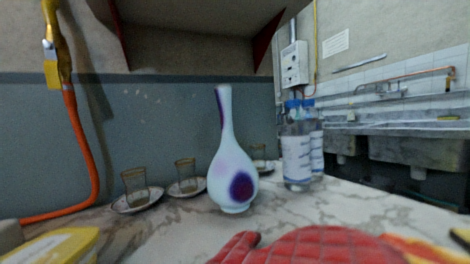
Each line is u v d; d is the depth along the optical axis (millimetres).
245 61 533
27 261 158
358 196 309
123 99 398
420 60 1258
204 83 481
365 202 288
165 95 438
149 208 351
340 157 1620
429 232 209
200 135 489
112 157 399
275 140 616
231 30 468
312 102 380
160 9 354
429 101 1248
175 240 245
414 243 143
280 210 292
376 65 1514
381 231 219
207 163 506
